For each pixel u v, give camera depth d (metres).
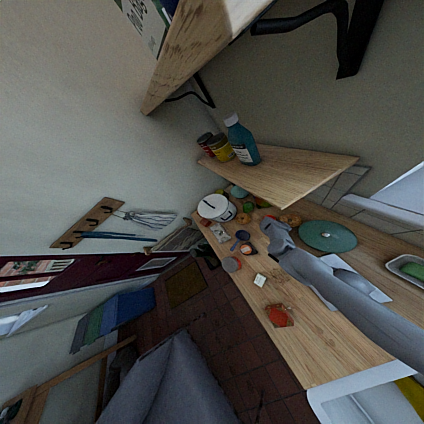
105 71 0.307
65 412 1.096
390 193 0.292
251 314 1.051
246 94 0.283
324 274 0.177
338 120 0.206
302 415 0.702
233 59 0.234
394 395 0.354
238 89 0.286
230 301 1.183
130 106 0.372
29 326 1.241
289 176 0.290
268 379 0.828
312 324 0.360
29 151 0.354
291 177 0.286
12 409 0.871
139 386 0.694
